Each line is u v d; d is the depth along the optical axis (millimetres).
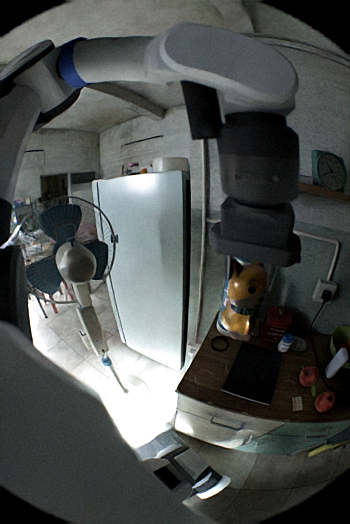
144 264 947
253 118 98
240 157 121
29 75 61
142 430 764
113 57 76
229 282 259
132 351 1440
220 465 468
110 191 881
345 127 213
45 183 5741
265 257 179
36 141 2573
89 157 4018
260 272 239
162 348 1178
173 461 237
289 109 79
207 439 591
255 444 407
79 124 3053
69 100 142
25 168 2611
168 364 1234
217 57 55
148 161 3655
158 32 593
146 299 1049
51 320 1764
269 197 127
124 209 877
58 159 3257
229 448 577
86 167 4044
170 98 2386
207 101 108
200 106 113
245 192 137
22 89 71
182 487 137
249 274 238
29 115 104
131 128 3479
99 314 1922
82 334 755
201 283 762
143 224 850
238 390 401
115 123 3492
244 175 127
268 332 553
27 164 2617
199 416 468
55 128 2831
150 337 1196
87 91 1478
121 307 1234
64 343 1464
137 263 972
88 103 2155
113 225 962
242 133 105
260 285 232
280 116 89
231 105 98
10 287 101
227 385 425
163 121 3053
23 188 2730
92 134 3817
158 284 949
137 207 830
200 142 544
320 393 287
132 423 811
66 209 550
